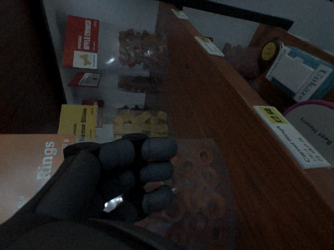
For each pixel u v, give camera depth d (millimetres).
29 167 170
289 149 134
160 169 85
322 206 112
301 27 763
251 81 661
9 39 349
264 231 155
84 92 781
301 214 124
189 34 316
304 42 501
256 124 164
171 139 80
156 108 571
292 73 469
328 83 416
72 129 363
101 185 73
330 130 334
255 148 165
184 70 338
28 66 423
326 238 110
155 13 616
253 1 651
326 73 403
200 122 273
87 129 371
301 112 385
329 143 335
